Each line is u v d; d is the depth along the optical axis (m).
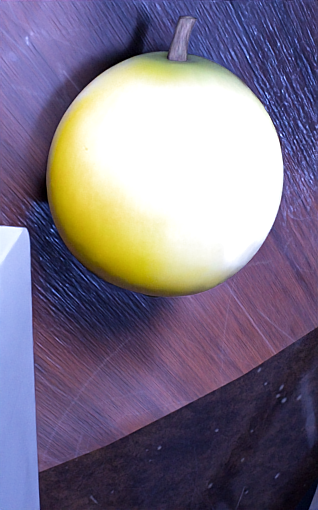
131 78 0.109
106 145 0.106
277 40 0.149
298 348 1.698
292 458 1.940
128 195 0.106
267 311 0.191
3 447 0.069
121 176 0.105
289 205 0.175
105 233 0.110
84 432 0.182
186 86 0.107
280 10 0.145
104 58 0.133
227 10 0.140
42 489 1.537
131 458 1.620
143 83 0.107
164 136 0.104
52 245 0.149
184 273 0.113
